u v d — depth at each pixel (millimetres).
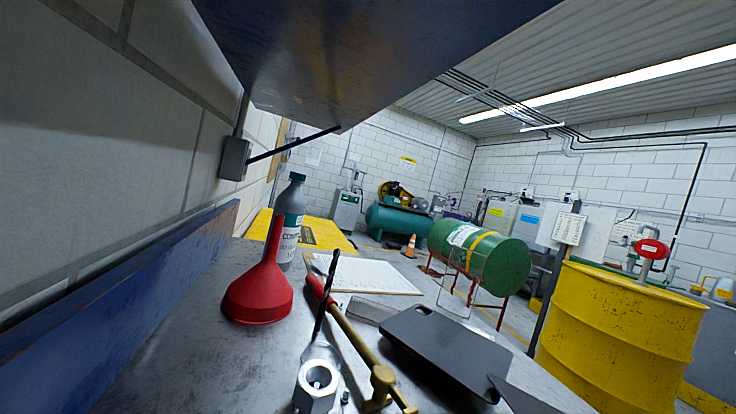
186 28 277
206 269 472
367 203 5435
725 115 2646
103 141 197
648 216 3018
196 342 294
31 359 132
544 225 2188
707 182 2656
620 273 2581
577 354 1307
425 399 298
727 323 1936
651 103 3000
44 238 167
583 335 1302
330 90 377
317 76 335
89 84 172
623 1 1877
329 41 240
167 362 259
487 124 5065
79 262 204
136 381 232
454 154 5946
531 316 2994
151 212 299
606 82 2703
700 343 2031
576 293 1378
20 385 129
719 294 2204
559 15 2123
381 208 4889
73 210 185
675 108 2977
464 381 299
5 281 148
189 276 380
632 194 3202
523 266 2124
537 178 4465
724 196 2533
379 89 325
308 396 231
